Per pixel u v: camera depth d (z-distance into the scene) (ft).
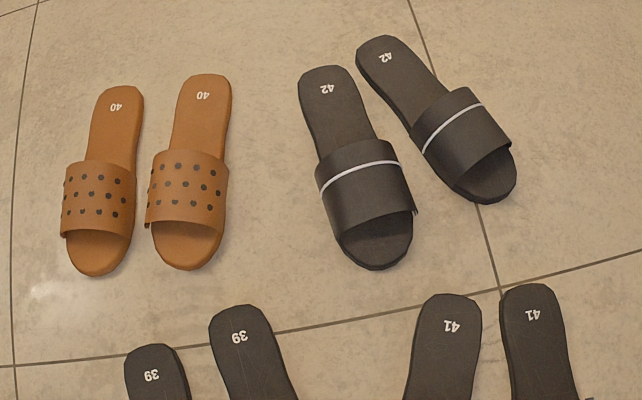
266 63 2.387
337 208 1.954
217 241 2.018
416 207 2.013
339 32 2.450
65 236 2.015
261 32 2.457
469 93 2.075
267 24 2.476
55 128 2.284
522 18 2.492
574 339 1.906
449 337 1.861
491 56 2.398
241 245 2.068
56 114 2.313
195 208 1.927
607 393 1.817
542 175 2.168
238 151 2.220
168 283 2.011
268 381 1.810
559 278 2.000
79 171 1.938
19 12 2.590
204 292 1.998
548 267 2.018
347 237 2.008
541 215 2.101
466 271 2.019
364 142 1.960
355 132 2.173
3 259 2.043
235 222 2.103
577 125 2.259
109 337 1.927
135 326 1.945
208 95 2.250
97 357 1.895
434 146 2.058
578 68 2.380
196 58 2.408
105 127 2.202
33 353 1.892
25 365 1.872
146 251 2.059
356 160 1.943
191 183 1.938
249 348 1.854
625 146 2.220
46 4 2.599
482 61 2.386
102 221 1.916
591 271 2.007
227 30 2.467
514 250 2.047
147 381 1.803
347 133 2.172
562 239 2.060
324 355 1.907
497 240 2.064
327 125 2.186
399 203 1.936
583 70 2.376
